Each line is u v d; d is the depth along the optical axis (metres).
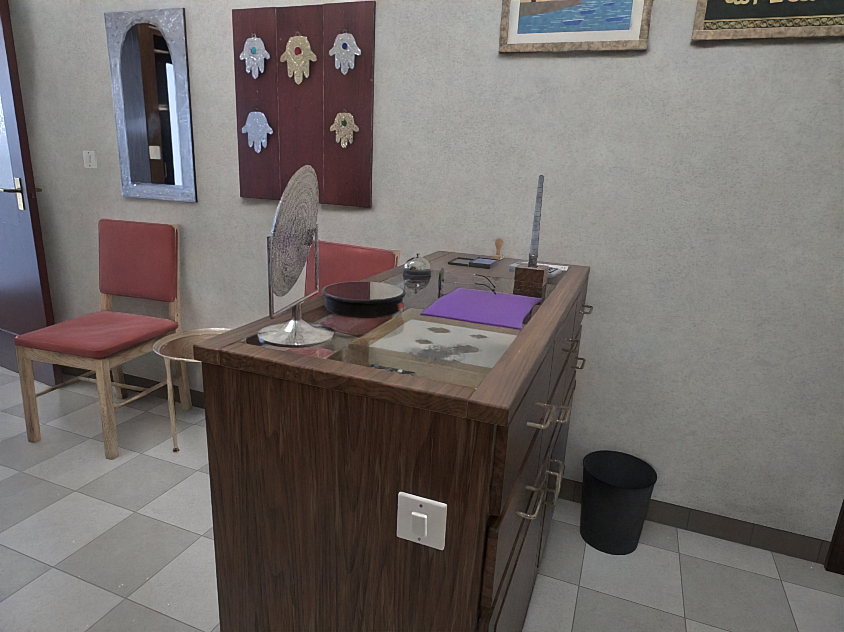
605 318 1.907
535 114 1.832
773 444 1.804
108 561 1.699
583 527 1.894
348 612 0.967
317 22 2.013
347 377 0.838
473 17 1.831
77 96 2.557
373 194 2.120
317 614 0.997
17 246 2.768
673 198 1.740
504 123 1.876
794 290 1.678
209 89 2.281
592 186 1.820
